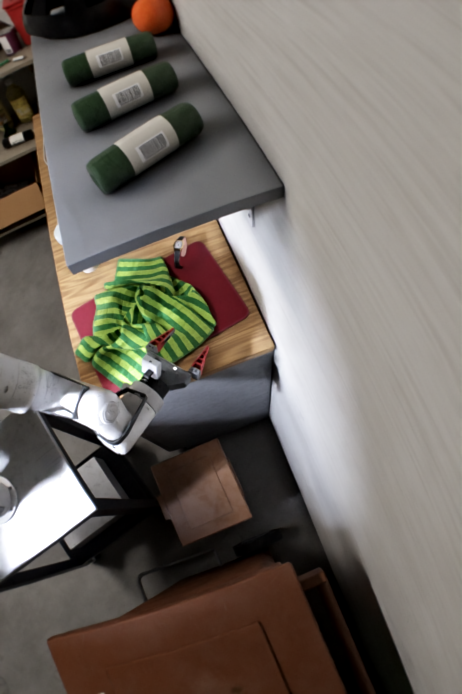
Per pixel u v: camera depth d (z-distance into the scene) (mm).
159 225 476
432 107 190
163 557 1636
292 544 1613
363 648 1427
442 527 376
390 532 570
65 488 928
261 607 709
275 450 1756
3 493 894
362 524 740
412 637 619
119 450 748
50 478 939
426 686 610
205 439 1747
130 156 468
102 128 551
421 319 297
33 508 916
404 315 322
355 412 552
